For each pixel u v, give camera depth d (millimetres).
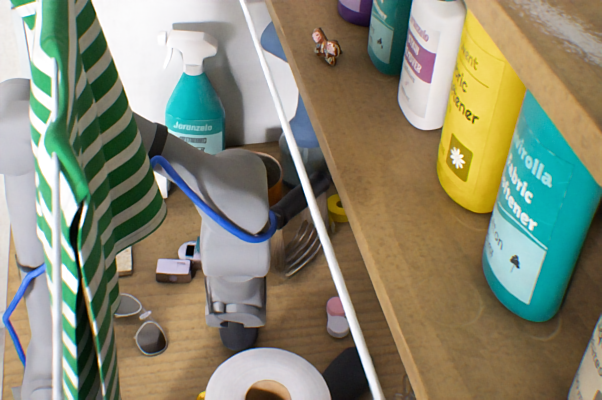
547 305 681
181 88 1317
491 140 741
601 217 800
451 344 682
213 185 822
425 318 702
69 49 470
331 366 1118
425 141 879
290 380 855
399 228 782
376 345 1170
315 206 368
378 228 782
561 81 409
